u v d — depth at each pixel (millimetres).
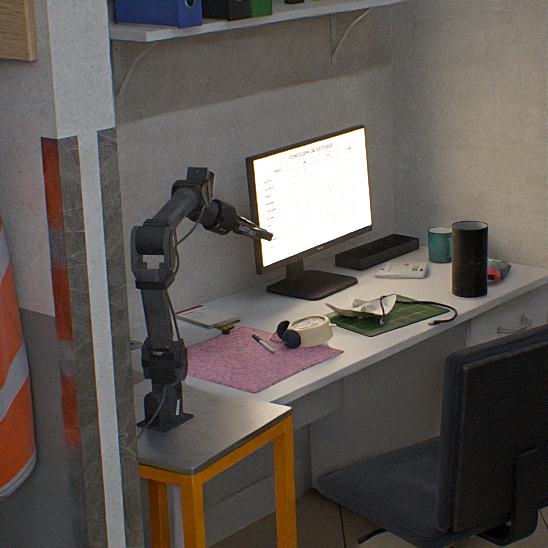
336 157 4031
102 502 2405
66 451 2377
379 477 3411
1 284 2282
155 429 2990
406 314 3776
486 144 4284
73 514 2405
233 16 3471
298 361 3440
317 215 3975
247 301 3929
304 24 4082
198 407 3110
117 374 2386
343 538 4130
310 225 3951
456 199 4401
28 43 2173
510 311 4015
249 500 4202
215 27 3456
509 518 3276
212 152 3865
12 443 2342
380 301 3769
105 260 2326
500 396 3062
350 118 4317
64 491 2409
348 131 4072
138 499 2472
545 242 4230
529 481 3183
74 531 2414
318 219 3980
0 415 2296
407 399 4065
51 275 2296
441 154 4399
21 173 2285
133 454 2445
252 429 2984
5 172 2311
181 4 3327
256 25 3924
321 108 4201
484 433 3066
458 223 3926
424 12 4317
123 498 2443
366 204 4172
